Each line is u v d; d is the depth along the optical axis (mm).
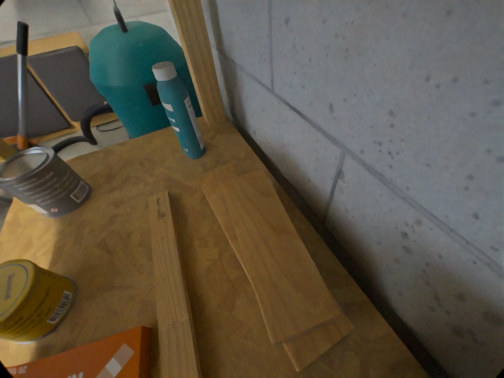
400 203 241
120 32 648
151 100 710
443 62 157
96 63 666
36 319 311
